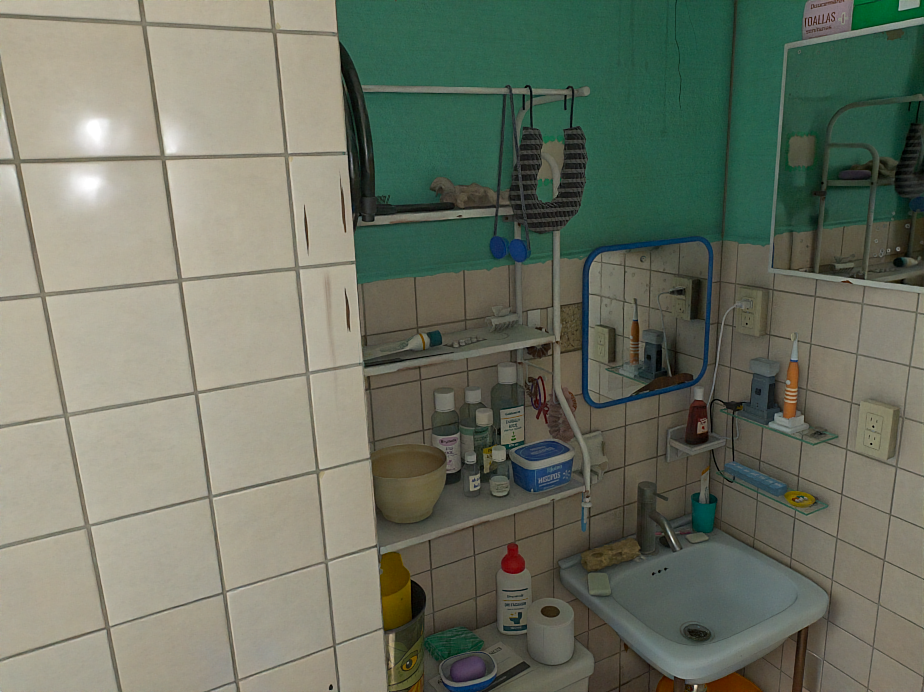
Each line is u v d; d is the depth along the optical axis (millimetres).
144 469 682
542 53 1451
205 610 742
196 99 637
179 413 687
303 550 782
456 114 1387
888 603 1557
